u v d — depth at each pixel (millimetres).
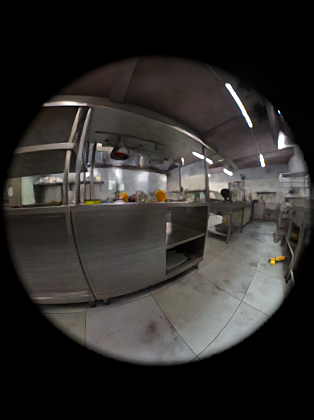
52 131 391
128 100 1117
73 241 405
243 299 455
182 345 246
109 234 509
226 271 876
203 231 1009
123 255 557
